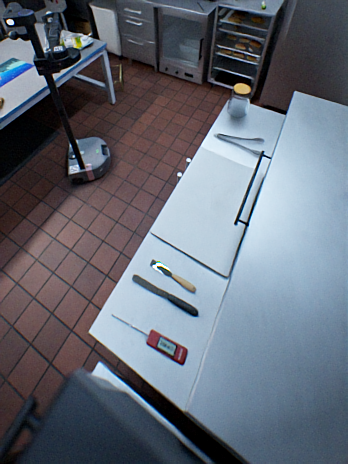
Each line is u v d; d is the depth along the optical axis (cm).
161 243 97.8
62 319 153.2
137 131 258.6
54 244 183.1
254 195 109.9
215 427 55.0
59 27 180.0
